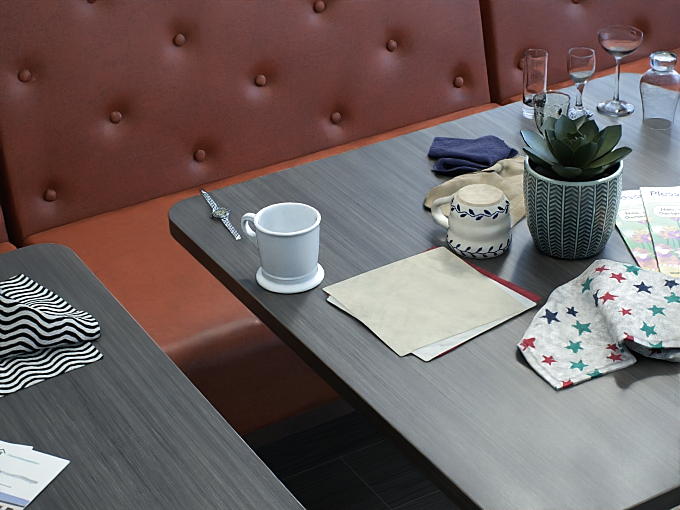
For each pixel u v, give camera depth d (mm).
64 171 2811
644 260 2034
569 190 1976
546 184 1988
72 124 2797
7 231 2847
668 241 2068
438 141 2377
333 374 1842
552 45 3292
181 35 2869
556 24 3285
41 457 1703
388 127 3128
